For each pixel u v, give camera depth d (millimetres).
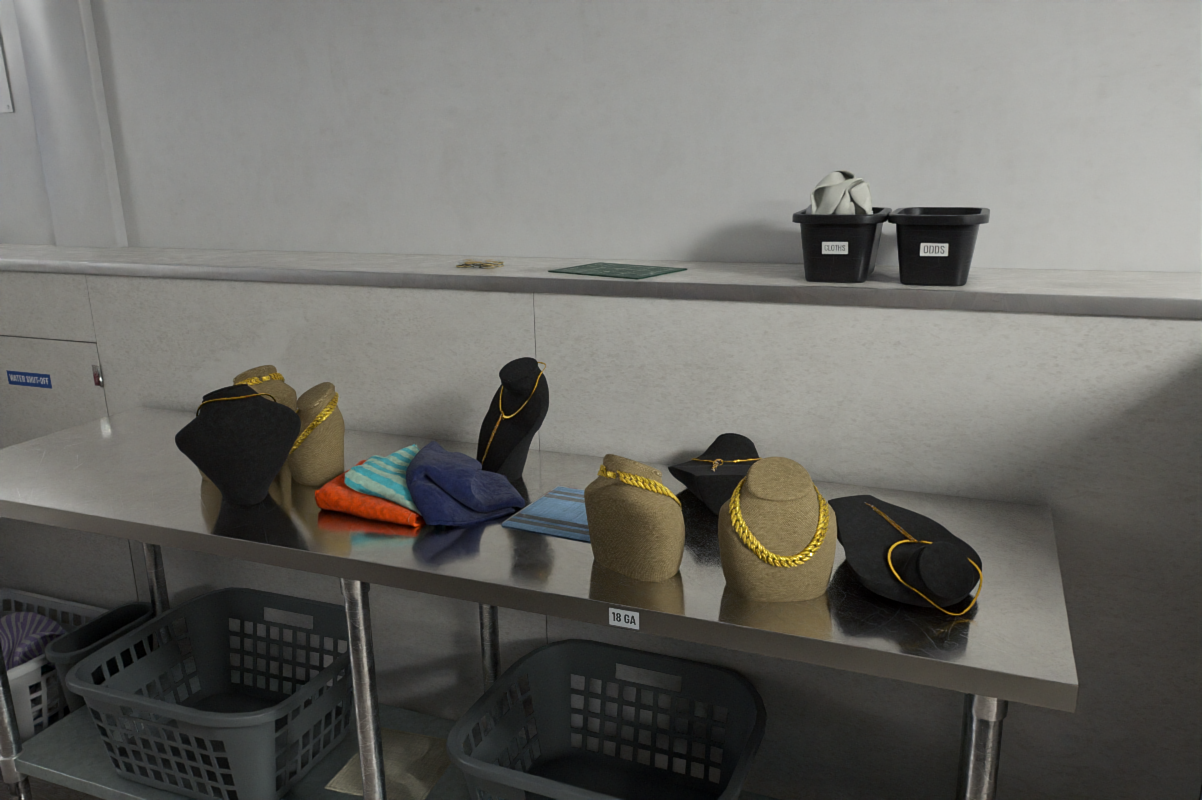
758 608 1280
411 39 2255
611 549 1394
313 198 2478
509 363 1784
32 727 2393
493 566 1428
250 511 1674
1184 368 1495
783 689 1911
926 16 1822
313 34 2355
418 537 1543
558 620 2084
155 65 2568
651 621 1286
